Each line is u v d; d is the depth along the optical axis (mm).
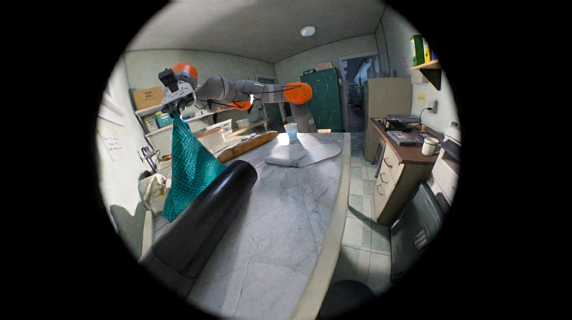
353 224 781
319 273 72
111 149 183
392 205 552
